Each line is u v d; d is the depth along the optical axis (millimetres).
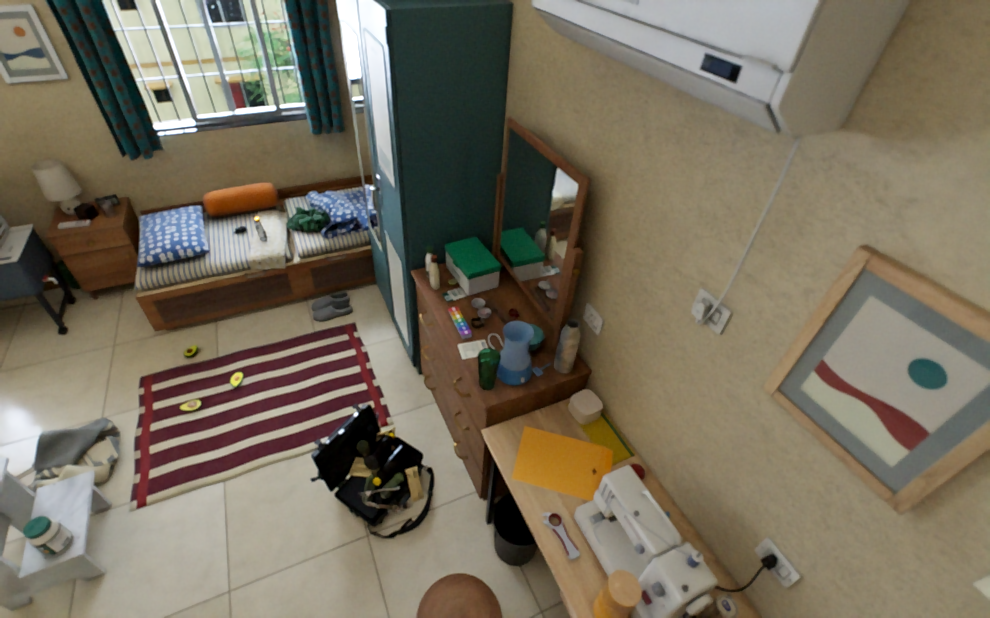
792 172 993
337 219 3277
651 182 1375
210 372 2928
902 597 999
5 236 2882
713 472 1433
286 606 2017
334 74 3311
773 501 1250
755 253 1120
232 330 3209
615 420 1872
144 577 2079
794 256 1034
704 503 1505
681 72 946
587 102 1553
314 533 2244
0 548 1986
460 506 2365
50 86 2848
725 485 1399
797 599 1257
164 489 2369
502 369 1848
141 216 3242
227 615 1985
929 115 768
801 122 828
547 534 1544
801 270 1027
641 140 1371
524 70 1859
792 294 1060
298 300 3457
